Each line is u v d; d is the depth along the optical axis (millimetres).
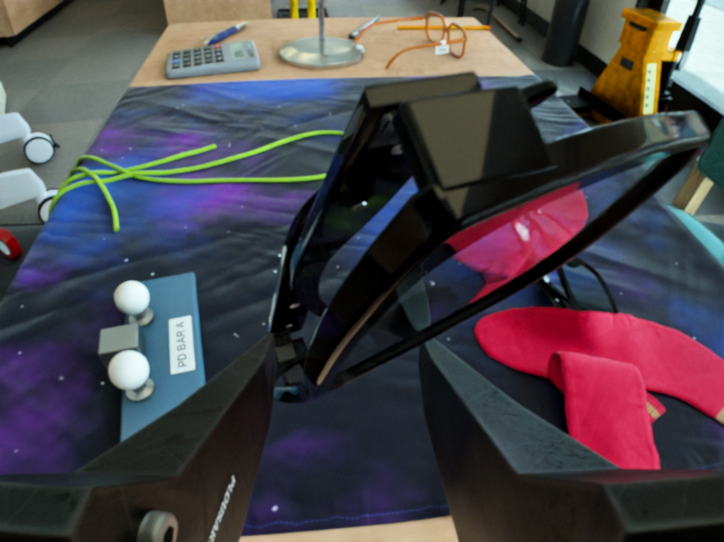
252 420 102
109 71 2768
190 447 76
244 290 391
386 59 794
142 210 469
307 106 650
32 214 1713
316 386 72
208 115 627
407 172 66
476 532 87
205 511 79
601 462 71
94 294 384
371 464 286
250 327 363
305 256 99
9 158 2017
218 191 496
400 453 291
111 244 430
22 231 867
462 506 94
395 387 326
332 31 906
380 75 740
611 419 297
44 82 2662
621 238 450
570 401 304
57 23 3584
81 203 476
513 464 72
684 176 1995
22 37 3300
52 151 1971
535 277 102
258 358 109
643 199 78
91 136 2159
